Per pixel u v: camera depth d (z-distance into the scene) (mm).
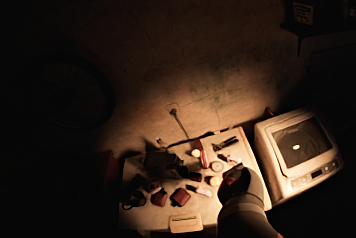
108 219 1022
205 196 875
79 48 704
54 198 1086
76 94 928
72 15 565
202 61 840
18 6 414
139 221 896
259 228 219
